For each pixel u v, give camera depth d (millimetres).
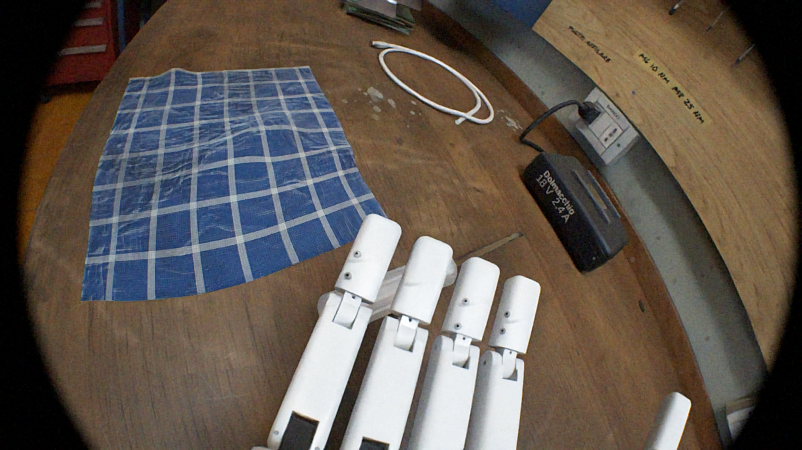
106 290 95
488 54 612
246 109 212
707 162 267
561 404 185
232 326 127
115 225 114
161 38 215
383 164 249
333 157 222
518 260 259
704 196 277
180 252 131
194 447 82
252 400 111
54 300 73
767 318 183
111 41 751
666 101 307
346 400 132
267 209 174
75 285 85
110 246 107
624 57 350
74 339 73
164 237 129
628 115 369
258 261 153
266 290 147
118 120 144
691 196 295
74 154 112
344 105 276
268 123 204
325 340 80
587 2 374
